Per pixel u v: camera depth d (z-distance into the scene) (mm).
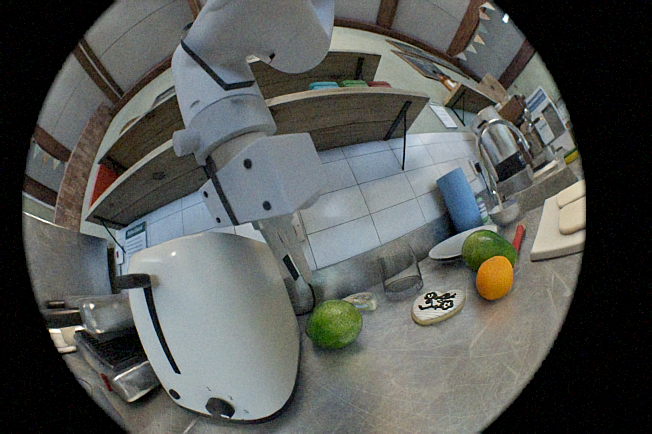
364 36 995
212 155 105
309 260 423
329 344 155
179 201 472
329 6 78
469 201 331
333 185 479
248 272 135
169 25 502
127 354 57
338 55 400
